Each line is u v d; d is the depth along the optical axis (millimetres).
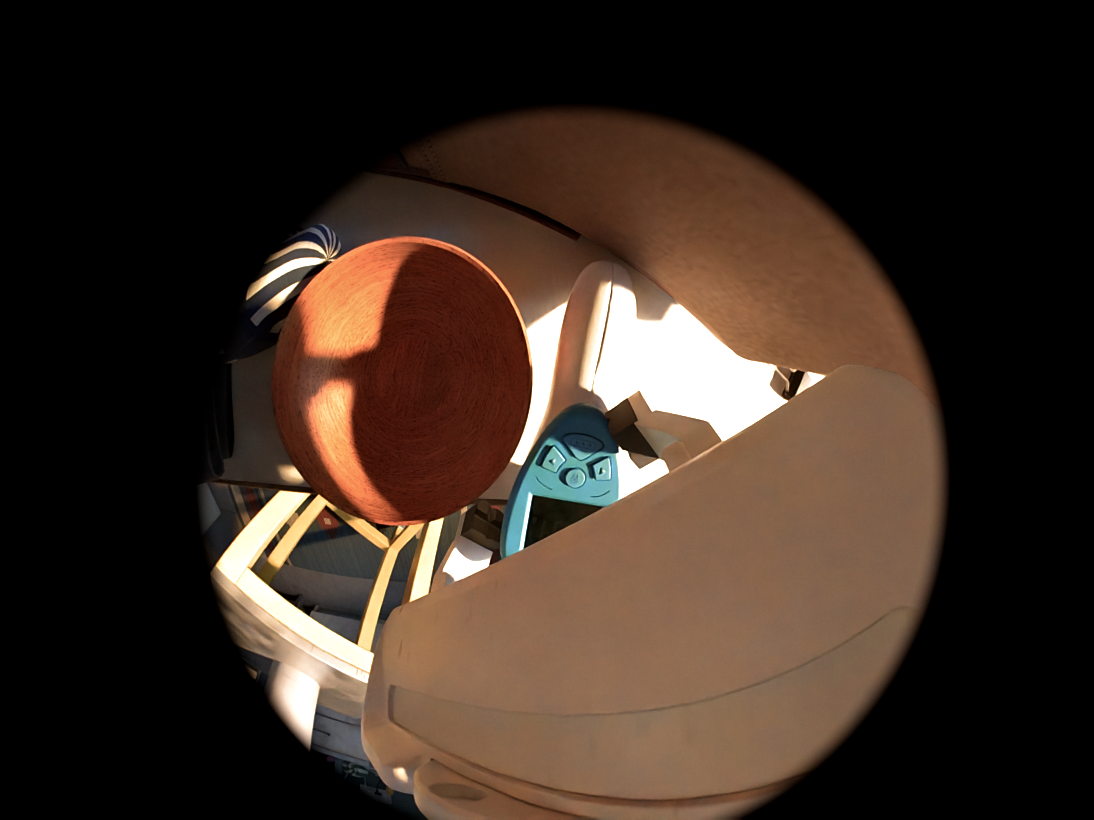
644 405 77
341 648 218
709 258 67
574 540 53
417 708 56
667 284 105
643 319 141
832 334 55
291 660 170
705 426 56
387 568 676
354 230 70
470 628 58
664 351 153
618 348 95
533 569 55
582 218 79
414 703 58
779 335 83
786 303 62
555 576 50
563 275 119
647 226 67
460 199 82
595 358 94
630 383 159
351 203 58
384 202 67
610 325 93
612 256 118
